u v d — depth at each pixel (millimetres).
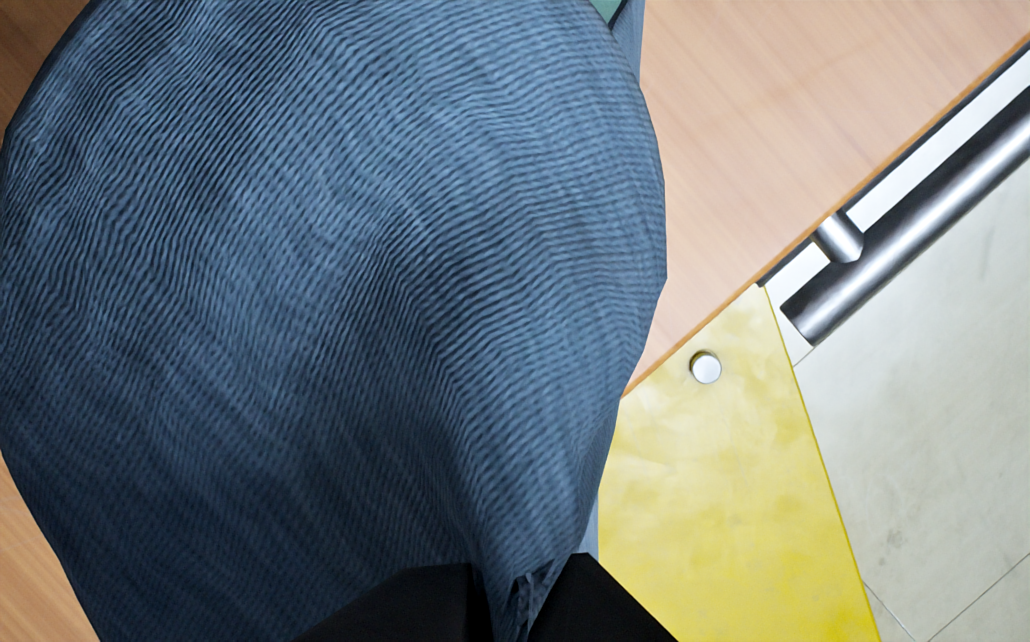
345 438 142
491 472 130
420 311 138
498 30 151
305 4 155
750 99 404
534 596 127
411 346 138
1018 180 1315
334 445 143
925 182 472
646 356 412
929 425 1338
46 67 166
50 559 415
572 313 136
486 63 149
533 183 142
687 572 1336
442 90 147
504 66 149
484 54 149
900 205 472
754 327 1313
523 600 127
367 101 148
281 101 152
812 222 408
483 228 139
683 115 405
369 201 144
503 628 126
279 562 149
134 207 157
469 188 141
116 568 161
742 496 1329
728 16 402
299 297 146
